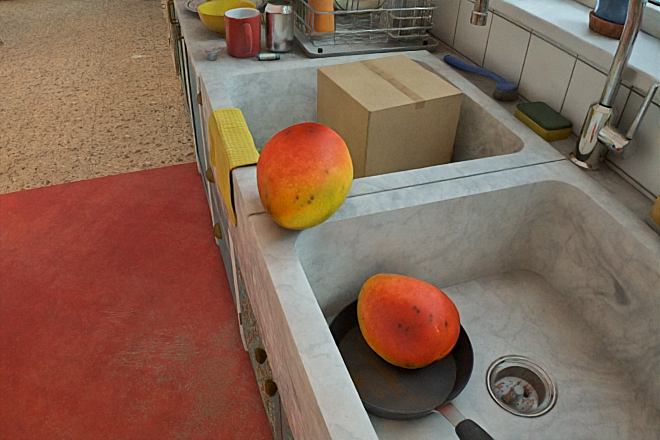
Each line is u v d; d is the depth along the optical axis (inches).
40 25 162.09
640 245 24.96
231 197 31.44
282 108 42.73
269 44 44.45
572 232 29.73
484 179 28.79
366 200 26.72
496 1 38.76
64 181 87.81
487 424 24.16
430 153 37.75
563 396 25.45
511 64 39.45
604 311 27.87
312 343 19.24
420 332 23.88
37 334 60.61
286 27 43.41
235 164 28.69
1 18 170.70
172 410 53.82
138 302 66.23
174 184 88.28
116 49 141.79
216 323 64.20
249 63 42.84
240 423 53.14
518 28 37.71
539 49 35.99
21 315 62.84
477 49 43.40
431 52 46.89
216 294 68.21
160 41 147.30
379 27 47.85
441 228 28.39
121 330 62.27
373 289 26.01
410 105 34.10
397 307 24.60
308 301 20.95
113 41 147.44
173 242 76.18
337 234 25.98
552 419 24.34
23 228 76.96
